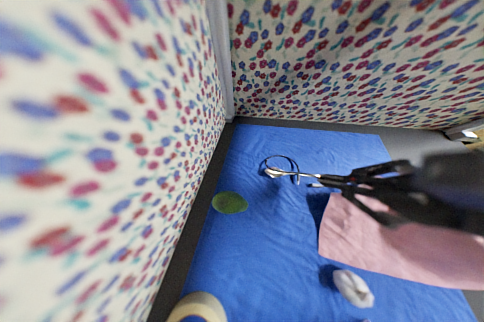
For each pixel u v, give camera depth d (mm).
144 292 171
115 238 110
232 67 271
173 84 141
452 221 96
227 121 421
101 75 77
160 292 207
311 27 189
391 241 214
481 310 179
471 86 236
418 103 288
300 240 235
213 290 204
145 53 101
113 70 82
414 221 110
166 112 139
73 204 77
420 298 187
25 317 67
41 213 65
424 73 226
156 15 104
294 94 317
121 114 93
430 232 173
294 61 240
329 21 180
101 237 98
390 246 214
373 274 204
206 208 276
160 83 122
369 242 209
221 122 380
